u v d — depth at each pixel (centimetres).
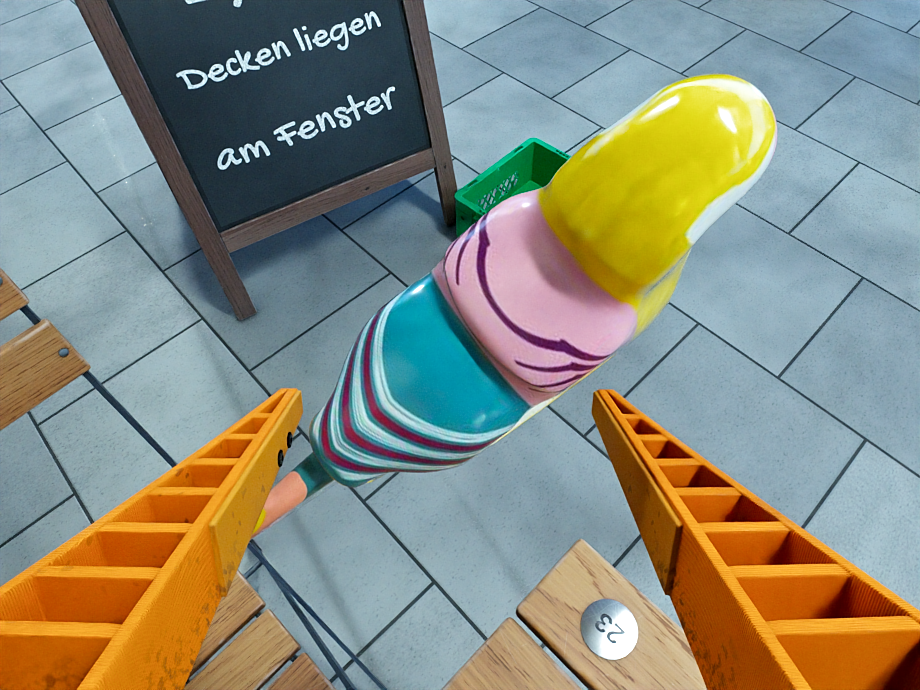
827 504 111.7
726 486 10.5
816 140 171.9
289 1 109.1
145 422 124.2
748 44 201.3
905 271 143.5
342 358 132.3
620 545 108.4
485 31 208.1
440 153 141.3
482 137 174.8
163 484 10.3
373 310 139.7
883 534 108.2
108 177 168.5
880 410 122.5
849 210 155.6
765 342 132.6
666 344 132.8
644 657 33.0
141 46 101.3
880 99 183.0
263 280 145.5
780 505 111.8
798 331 134.1
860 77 189.8
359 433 12.4
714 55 197.6
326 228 155.0
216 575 9.5
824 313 136.8
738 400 124.6
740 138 8.8
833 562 8.4
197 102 110.3
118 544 9.0
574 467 117.0
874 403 123.5
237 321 138.6
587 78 190.9
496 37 205.7
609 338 10.9
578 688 32.3
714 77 9.3
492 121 179.0
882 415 121.9
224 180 120.3
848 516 110.3
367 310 139.7
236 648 58.3
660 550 10.1
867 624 7.2
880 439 118.9
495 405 11.8
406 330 12.0
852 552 106.5
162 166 112.5
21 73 200.8
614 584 35.3
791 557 9.1
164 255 150.9
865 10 214.0
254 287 144.3
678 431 120.9
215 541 9.3
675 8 215.4
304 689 56.3
